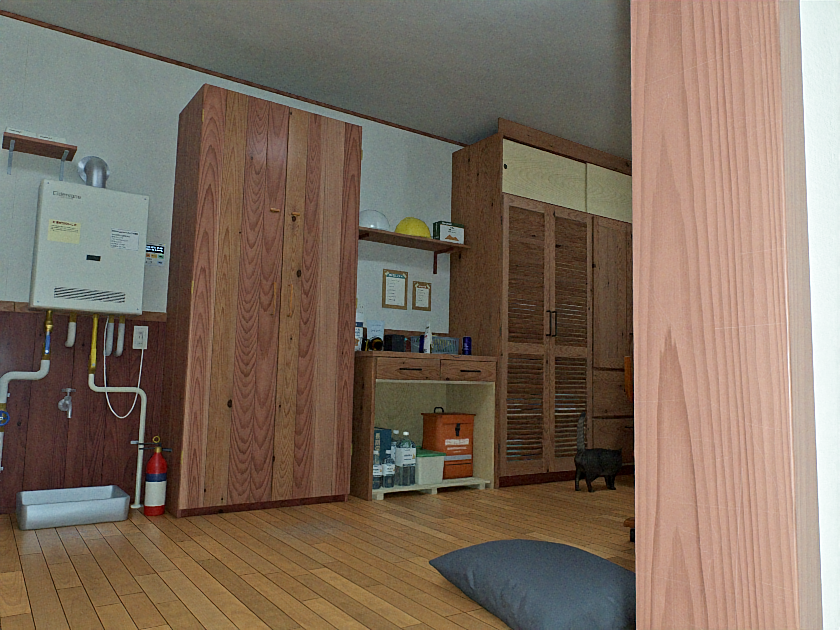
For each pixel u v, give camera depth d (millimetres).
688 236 576
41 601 1870
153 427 3363
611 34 3184
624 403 4687
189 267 3121
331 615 1818
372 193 4241
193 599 1917
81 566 2210
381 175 4291
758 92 533
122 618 1757
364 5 2988
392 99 3995
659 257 599
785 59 526
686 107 587
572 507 3457
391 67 3581
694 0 589
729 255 542
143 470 3321
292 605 1889
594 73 3591
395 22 3125
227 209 3178
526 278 4220
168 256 3473
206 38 3320
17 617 1746
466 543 2648
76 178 3245
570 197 4592
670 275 588
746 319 526
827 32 598
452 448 4017
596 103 3978
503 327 4064
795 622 478
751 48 541
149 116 3468
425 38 3266
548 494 3833
